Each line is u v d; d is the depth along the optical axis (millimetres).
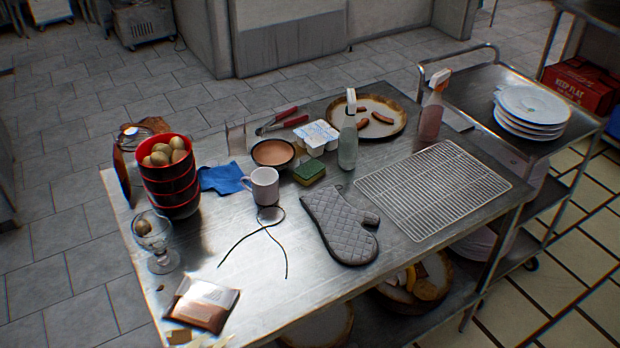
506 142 1556
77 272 2235
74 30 4586
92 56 4096
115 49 4200
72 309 2070
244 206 1349
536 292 2168
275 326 1050
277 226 1290
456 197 1386
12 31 4642
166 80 3726
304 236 1263
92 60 4032
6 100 3521
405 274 1754
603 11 2727
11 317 2020
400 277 1744
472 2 4117
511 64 4025
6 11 4271
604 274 2243
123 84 3683
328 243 1221
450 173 1472
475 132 2279
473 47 1986
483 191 1381
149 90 3603
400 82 3719
